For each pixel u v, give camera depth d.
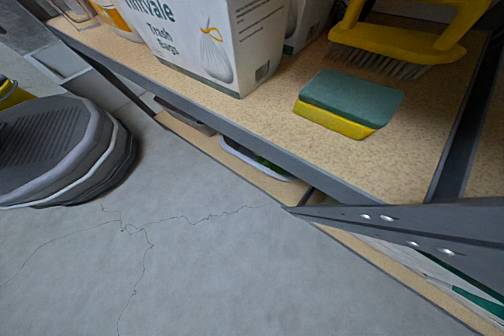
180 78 0.214
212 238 0.570
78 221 0.633
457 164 0.138
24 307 0.511
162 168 0.724
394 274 0.398
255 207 0.612
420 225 0.106
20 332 0.482
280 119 0.168
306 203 0.496
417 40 0.161
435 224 0.095
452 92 0.170
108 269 0.546
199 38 0.136
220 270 0.523
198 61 0.167
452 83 0.176
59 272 0.551
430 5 0.238
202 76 0.189
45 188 0.479
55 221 0.639
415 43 0.158
